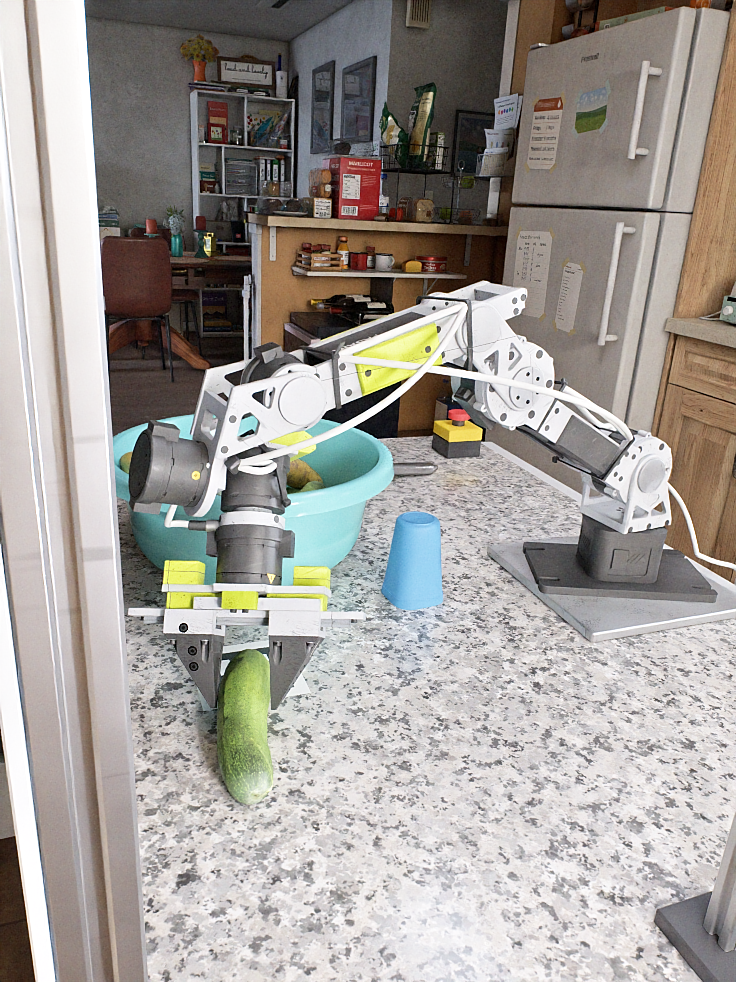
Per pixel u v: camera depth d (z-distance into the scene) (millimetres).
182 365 5613
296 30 6025
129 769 241
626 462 849
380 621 848
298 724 674
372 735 665
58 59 170
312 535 853
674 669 788
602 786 621
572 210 2411
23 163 180
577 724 694
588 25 3395
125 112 6249
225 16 5688
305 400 638
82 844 252
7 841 1469
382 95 4728
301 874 524
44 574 209
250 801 568
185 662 648
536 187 2580
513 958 474
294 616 638
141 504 636
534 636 835
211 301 6901
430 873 531
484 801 598
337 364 643
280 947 472
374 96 4838
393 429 3715
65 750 231
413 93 4712
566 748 662
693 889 530
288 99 6316
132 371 5340
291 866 530
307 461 1087
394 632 827
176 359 5804
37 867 241
